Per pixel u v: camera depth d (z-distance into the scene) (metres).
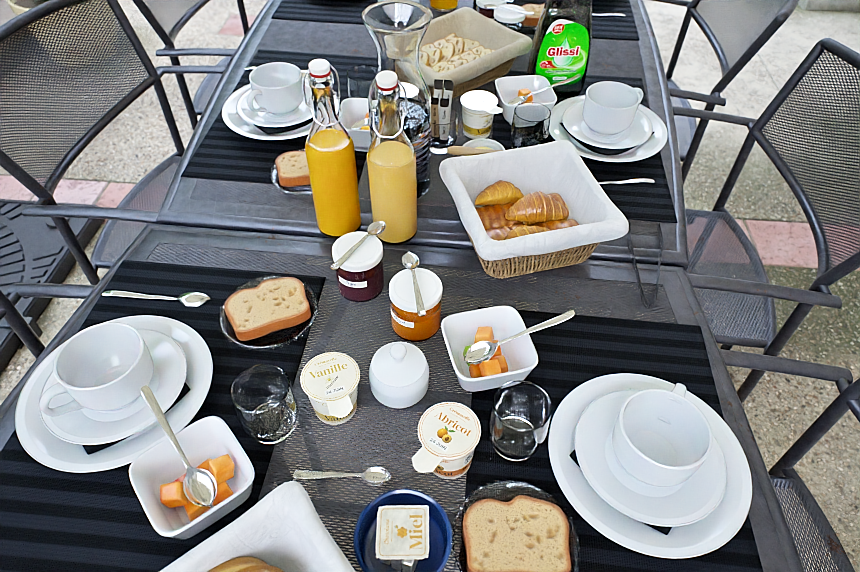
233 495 0.602
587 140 1.069
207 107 1.184
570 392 0.728
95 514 0.648
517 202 0.918
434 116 1.040
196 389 0.730
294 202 0.997
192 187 1.018
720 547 0.633
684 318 0.840
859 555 1.354
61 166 1.260
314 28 1.415
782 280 1.909
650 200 1.008
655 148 1.069
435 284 0.775
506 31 1.262
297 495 0.569
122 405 0.690
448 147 1.046
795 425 1.567
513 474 0.682
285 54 1.325
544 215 0.905
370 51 1.344
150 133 2.402
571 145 0.951
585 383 0.738
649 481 0.628
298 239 0.937
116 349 0.741
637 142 1.066
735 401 0.752
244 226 0.965
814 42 2.977
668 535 0.625
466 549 0.606
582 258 0.898
